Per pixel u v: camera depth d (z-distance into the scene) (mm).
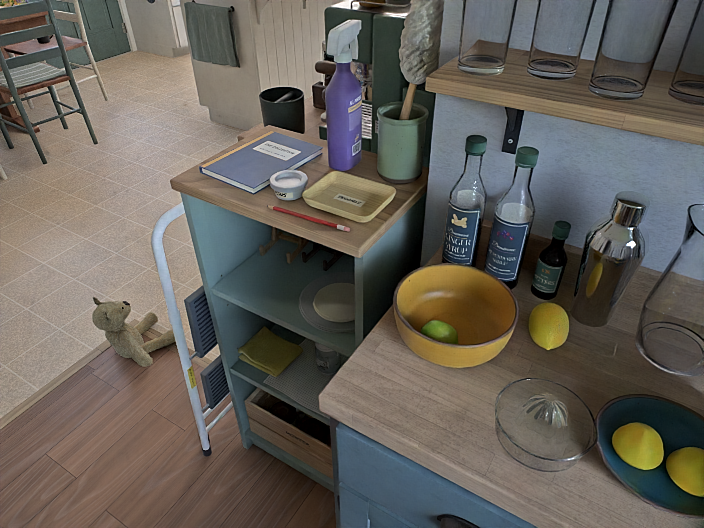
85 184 3031
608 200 816
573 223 867
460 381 746
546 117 798
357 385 742
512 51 754
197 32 3276
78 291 2282
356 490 839
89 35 4698
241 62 3299
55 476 1600
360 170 1081
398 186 1028
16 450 1671
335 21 1094
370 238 892
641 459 619
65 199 2899
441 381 747
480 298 840
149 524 1482
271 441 1573
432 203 1000
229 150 1160
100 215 2766
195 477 1593
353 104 1005
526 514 616
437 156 938
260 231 1342
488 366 768
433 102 1075
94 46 4770
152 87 4300
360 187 1014
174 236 2607
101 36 4796
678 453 616
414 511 772
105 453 1660
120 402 1815
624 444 630
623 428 644
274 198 996
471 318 830
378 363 774
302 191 991
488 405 714
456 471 646
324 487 1564
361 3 1077
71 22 4538
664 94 615
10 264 2438
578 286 809
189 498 1541
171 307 1212
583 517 592
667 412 690
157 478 1592
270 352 1439
